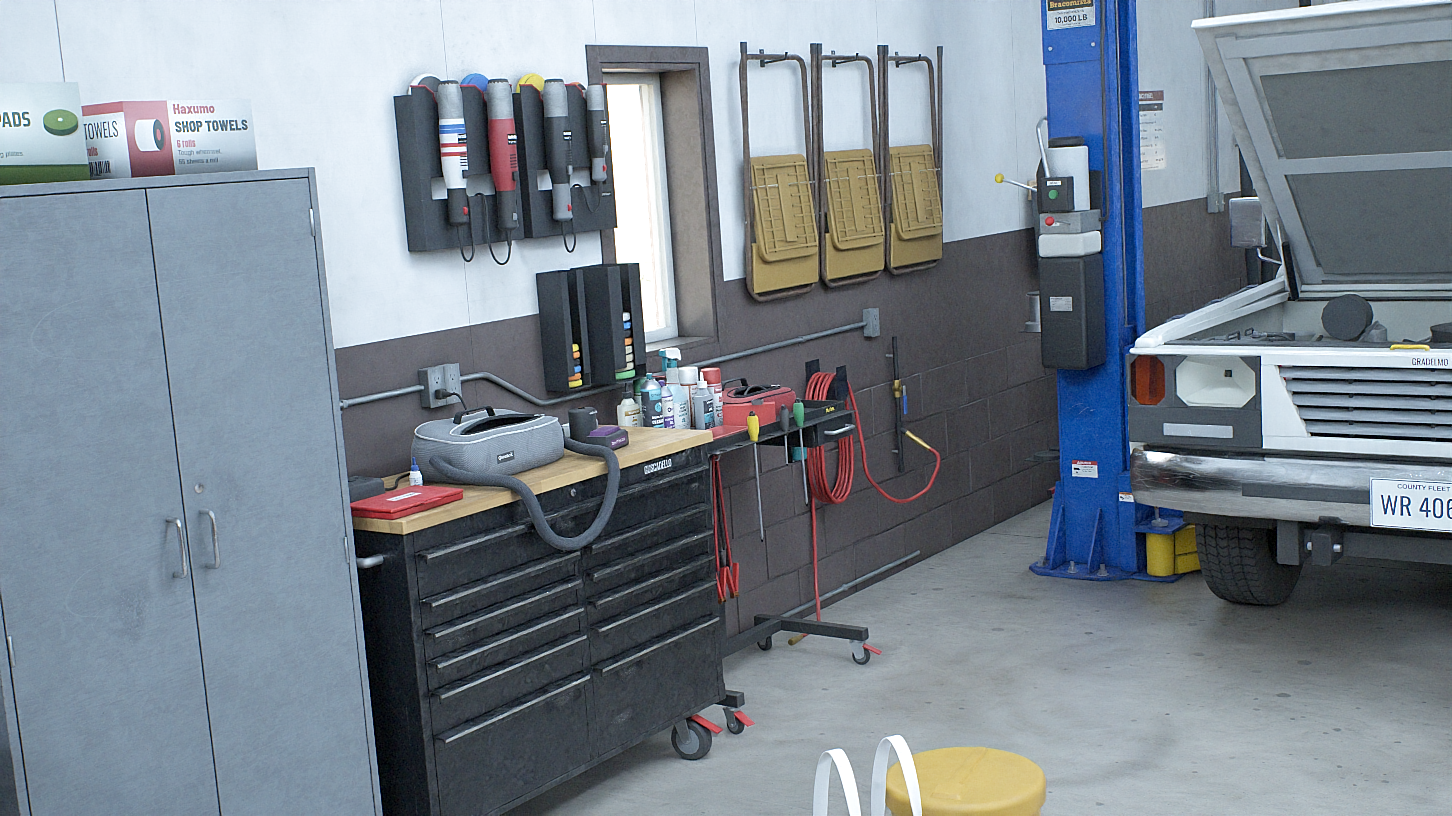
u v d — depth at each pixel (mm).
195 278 3505
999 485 7686
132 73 3923
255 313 3634
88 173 3407
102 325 3330
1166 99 9200
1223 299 6088
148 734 3449
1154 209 9113
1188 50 9445
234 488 3604
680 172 5809
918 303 7017
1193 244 9613
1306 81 5650
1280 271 6649
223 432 3576
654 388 5150
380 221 4566
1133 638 5847
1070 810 4408
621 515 4596
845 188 6397
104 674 3361
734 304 5935
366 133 4515
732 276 5919
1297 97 5724
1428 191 5850
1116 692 5302
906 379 6950
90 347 3310
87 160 3404
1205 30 5624
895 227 6719
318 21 4368
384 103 4563
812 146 6210
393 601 3996
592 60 5252
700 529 4897
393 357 4622
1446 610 5922
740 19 5905
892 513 6893
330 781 3852
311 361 3764
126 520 3390
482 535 4124
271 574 3693
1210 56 5716
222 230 3556
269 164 4255
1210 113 9695
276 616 3708
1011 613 6252
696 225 5806
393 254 4609
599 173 5134
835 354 6496
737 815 4527
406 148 4591
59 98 3351
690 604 4869
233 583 3611
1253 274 10111
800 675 5690
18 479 3194
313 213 3755
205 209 3519
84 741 3329
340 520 3849
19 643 3207
